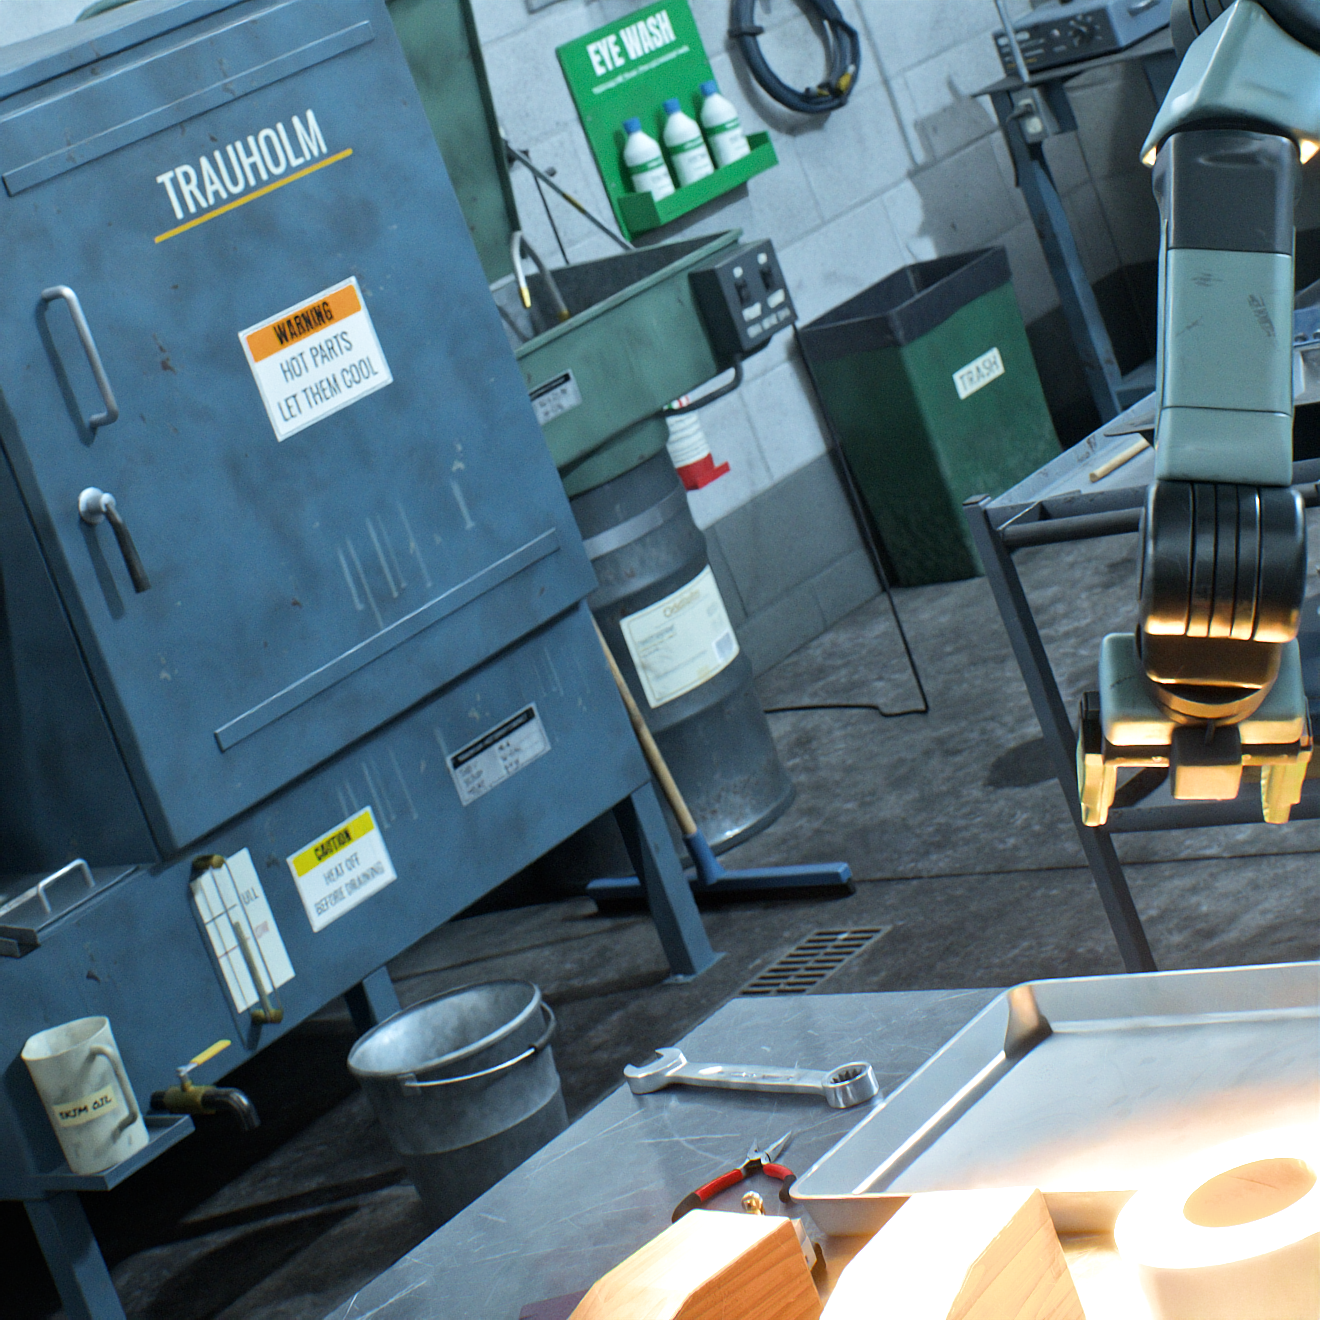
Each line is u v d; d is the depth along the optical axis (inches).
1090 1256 92.06
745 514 294.11
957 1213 88.32
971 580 297.50
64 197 202.98
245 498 208.31
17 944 193.04
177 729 202.27
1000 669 270.65
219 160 211.11
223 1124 233.60
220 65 212.38
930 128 318.37
